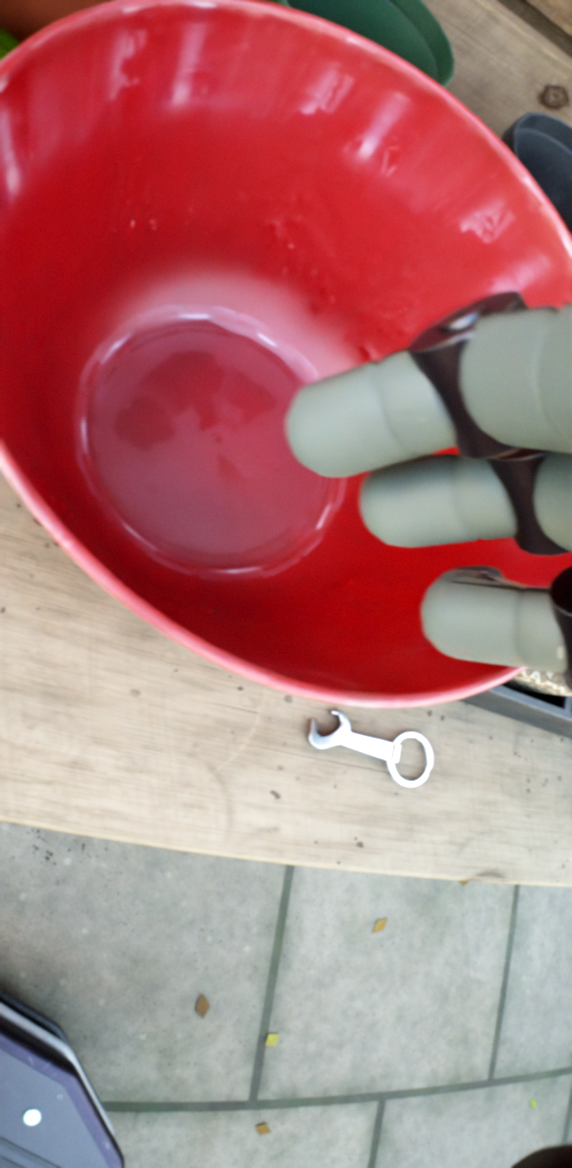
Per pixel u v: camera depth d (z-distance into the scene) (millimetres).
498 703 386
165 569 321
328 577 349
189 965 1133
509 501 87
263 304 370
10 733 286
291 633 299
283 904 1237
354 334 376
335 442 83
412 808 374
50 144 228
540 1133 1409
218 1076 1111
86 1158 769
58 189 250
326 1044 1218
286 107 284
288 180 319
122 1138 1011
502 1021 1415
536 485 81
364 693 197
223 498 349
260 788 335
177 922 1139
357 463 85
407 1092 1275
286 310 374
